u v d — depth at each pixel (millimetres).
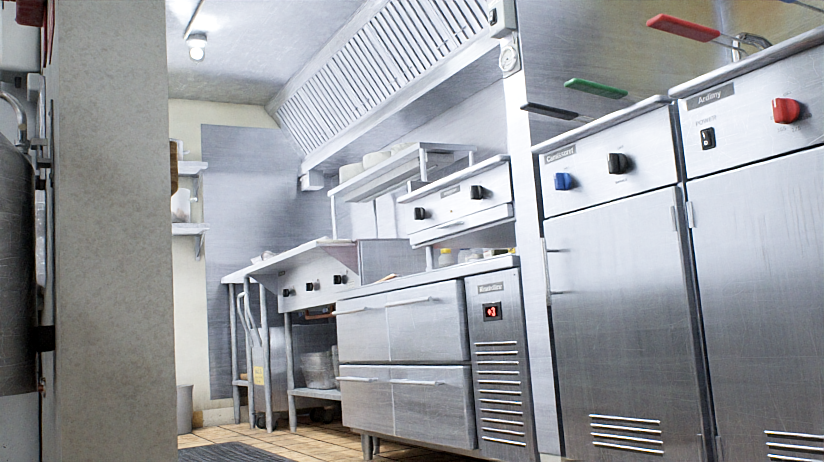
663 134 1484
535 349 1849
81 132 1051
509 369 1946
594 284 1647
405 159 3507
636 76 2088
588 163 1679
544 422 1818
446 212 2263
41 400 1808
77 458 986
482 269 2030
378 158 3857
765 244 1270
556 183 1720
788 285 1233
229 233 4773
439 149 3362
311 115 4633
